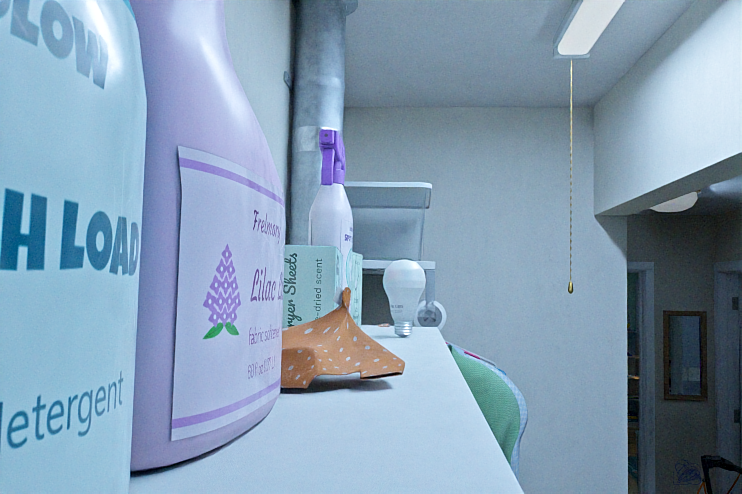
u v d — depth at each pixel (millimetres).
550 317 1946
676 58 1340
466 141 2002
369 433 285
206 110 234
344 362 420
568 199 1967
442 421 315
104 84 115
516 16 1343
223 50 257
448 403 366
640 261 4510
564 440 1919
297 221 1222
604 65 1617
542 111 1991
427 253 1987
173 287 218
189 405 221
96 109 112
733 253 4216
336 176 815
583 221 1959
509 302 1958
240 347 254
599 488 1902
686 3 1265
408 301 863
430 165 2005
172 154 220
